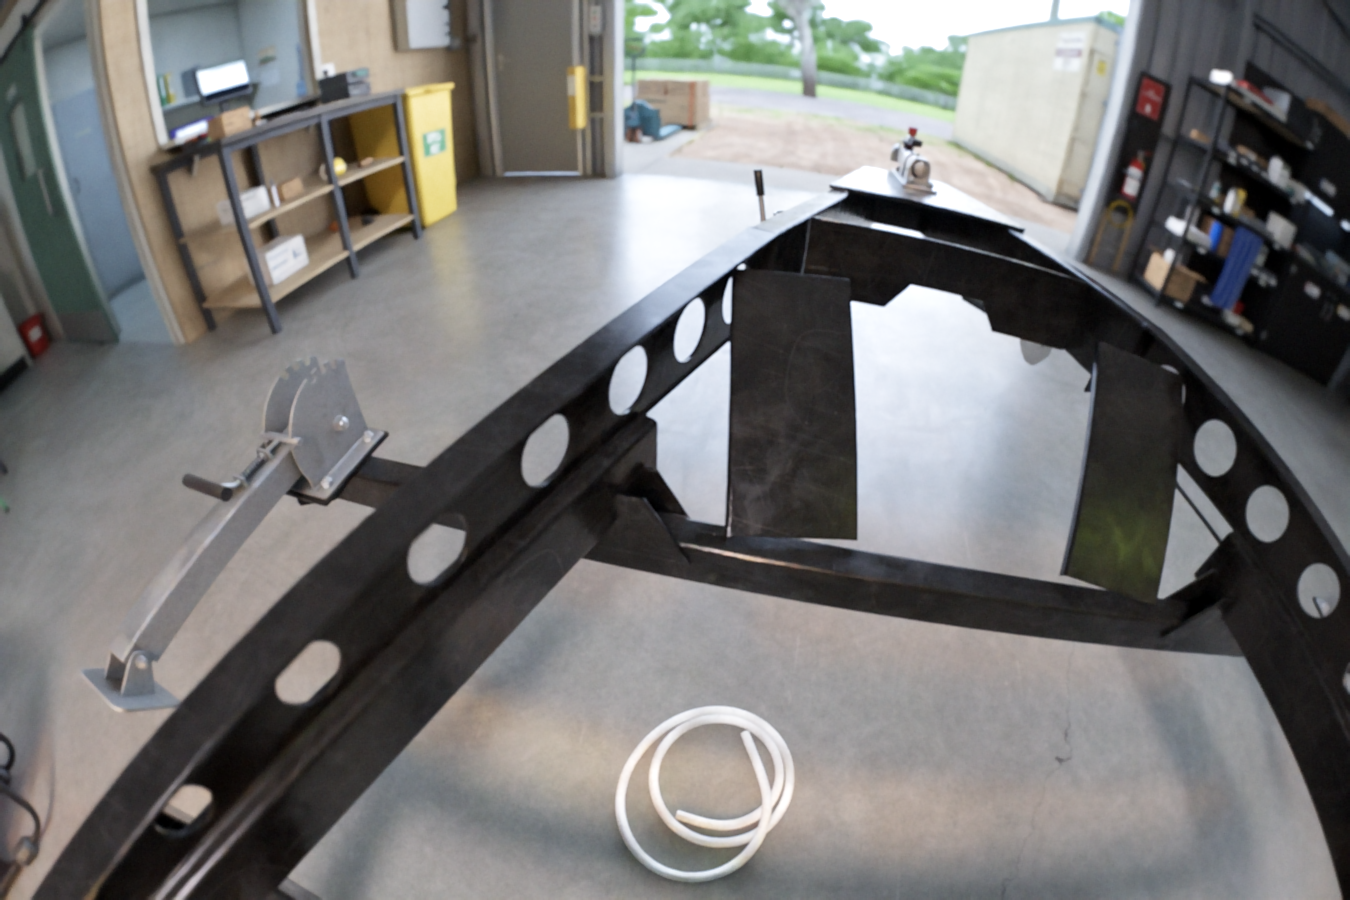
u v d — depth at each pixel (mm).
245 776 286
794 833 761
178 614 465
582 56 3380
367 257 2657
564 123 3782
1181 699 865
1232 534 519
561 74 3496
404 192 2805
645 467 661
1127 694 898
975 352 1983
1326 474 1567
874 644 1030
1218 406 547
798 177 4278
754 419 683
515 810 774
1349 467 1650
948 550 1215
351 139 2667
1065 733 853
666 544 661
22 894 332
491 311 2067
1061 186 5102
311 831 334
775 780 820
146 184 1459
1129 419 627
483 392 1637
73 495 1210
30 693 685
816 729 899
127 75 1099
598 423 568
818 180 4253
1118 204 3010
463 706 905
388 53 2645
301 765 318
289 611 309
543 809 780
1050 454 1513
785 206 3428
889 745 870
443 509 377
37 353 2161
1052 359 2016
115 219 2530
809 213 860
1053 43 4640
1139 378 632
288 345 1907
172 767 219
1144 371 631
